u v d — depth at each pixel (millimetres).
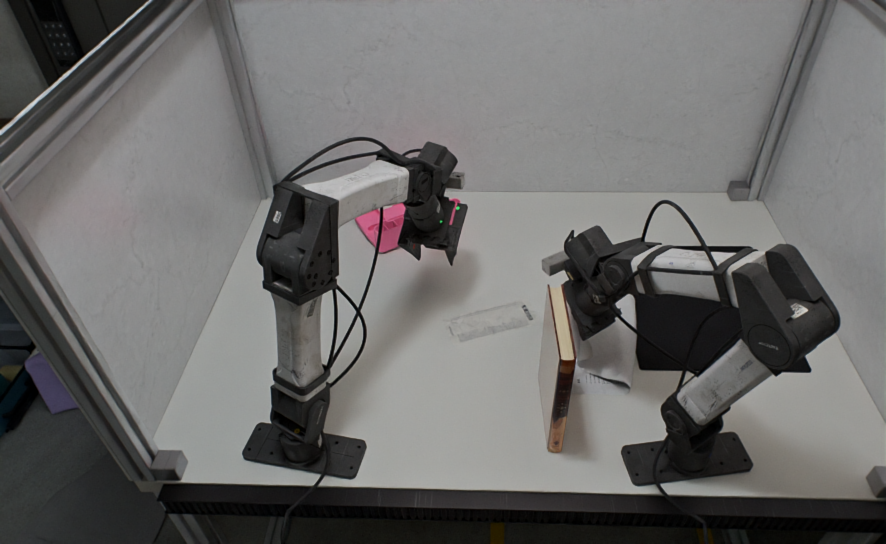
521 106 1464
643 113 1463
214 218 1341
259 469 1047
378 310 1315
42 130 760
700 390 902
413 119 1497
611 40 1353
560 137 1513
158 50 1105
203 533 1177
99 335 942
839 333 1226
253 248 1477
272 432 1087
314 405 979
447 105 1470
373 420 1113
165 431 1107
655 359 1194
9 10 1660
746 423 1089
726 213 1531
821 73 1300
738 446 1044
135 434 986
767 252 767
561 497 1000
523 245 1461
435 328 1273
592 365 1180
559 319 964
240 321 1302
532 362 1201
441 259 1431
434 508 994
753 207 1547
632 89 1425
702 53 1364
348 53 1396
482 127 1504
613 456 1048
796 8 1294
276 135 1541
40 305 765
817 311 738
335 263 876
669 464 1023
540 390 1136
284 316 892
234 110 1443
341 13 1338
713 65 1381
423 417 1115
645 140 1509
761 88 1411
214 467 1052
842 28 1225
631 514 989
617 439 1072
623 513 980
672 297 1316
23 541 1876
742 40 1342
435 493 1010
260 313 1317
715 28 1328
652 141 1510
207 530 1193
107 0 1578
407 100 1465
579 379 1167
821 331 734
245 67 1412
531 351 1222
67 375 855
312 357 947
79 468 2062
